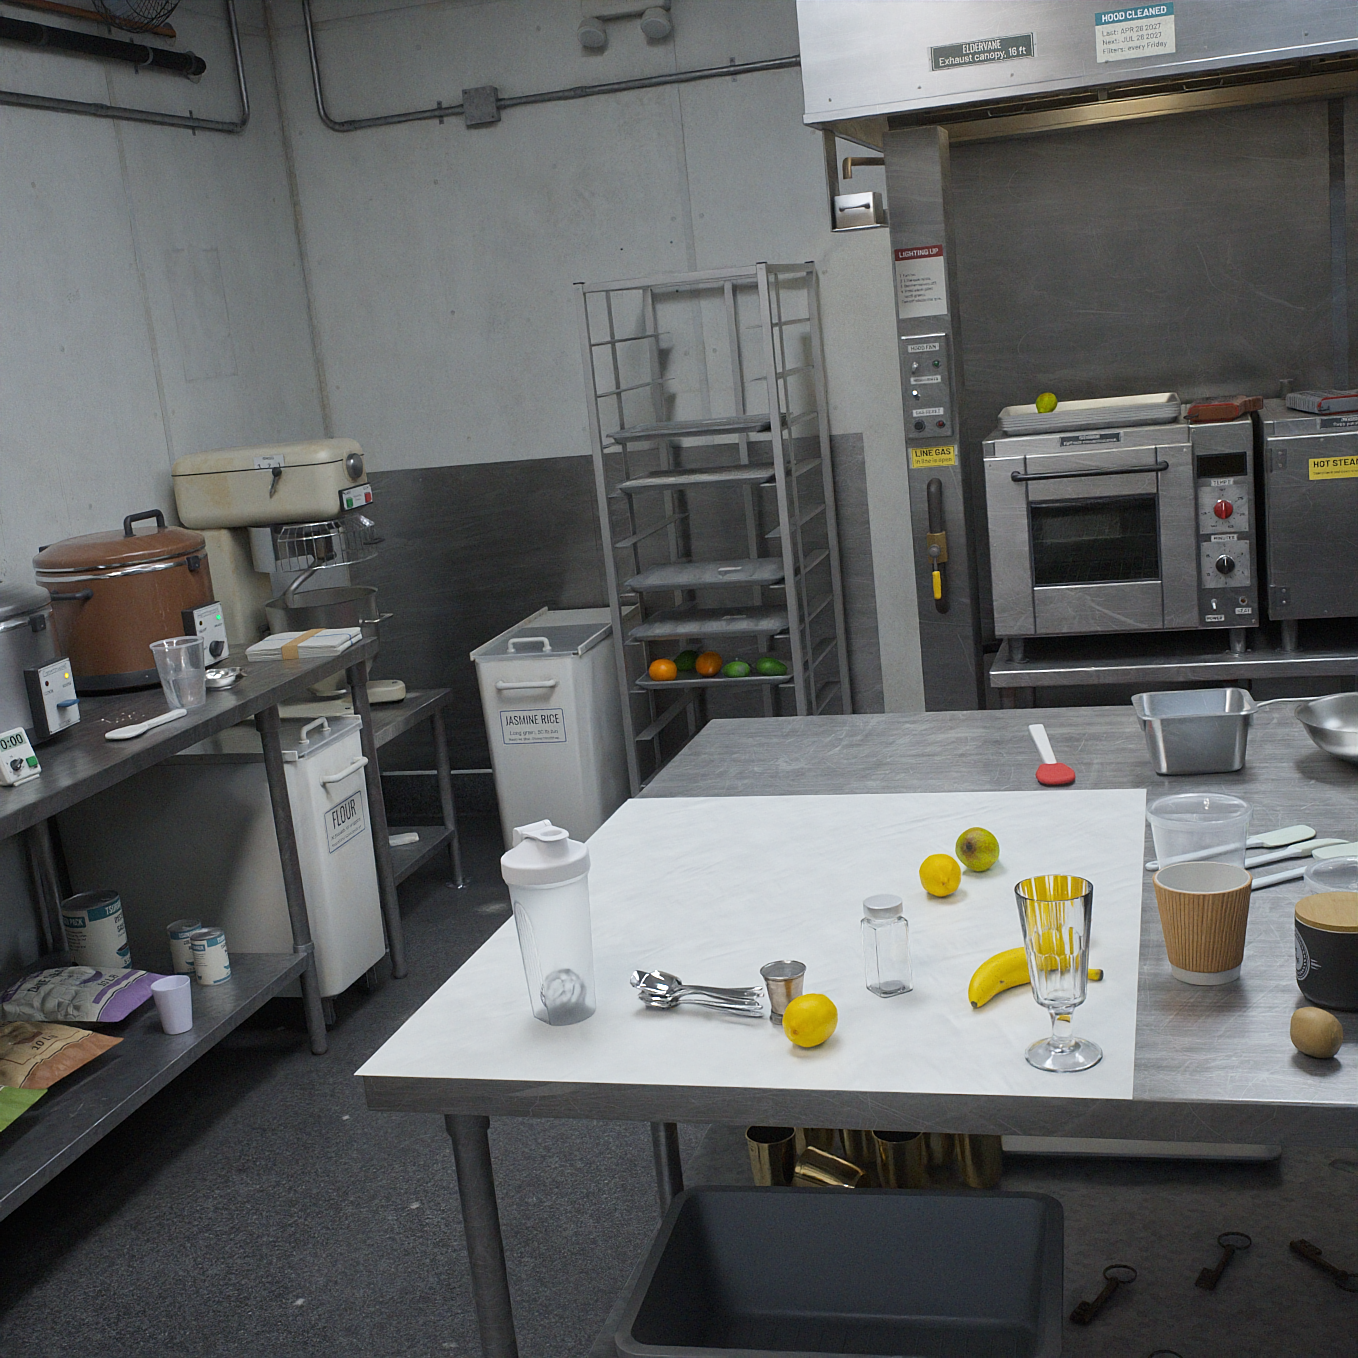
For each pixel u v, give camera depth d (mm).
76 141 4425
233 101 5179
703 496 5366
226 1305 2989
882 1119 1675
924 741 2915
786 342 5186
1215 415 4226
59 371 4320
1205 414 4235
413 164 5375
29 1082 3260
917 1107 1662
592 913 2243
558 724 4859
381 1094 1828
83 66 4467
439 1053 1858
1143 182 4804
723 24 5018
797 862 2359
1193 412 4245
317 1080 3865
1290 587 4185
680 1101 1731
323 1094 3790
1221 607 4291
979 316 5010
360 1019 4187
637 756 4878
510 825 4976
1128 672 4332
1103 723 2909
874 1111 1675
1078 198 4860
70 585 3816
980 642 4583
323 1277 3046
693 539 5408
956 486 4350
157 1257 3173
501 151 5288
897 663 5324
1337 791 2422
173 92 4868
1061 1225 2199
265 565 4599
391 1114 3657
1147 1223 2508
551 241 5311
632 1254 3015
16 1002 3621
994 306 4992
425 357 5514
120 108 4574
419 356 5519
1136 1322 2277
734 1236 2373
